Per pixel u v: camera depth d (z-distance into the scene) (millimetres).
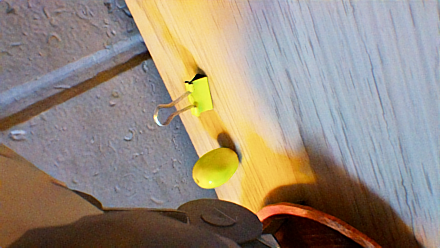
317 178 166
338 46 125
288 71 146
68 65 198
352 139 141
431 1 98
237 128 191
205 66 183
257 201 213
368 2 110
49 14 192
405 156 128
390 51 113
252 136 185
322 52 130
